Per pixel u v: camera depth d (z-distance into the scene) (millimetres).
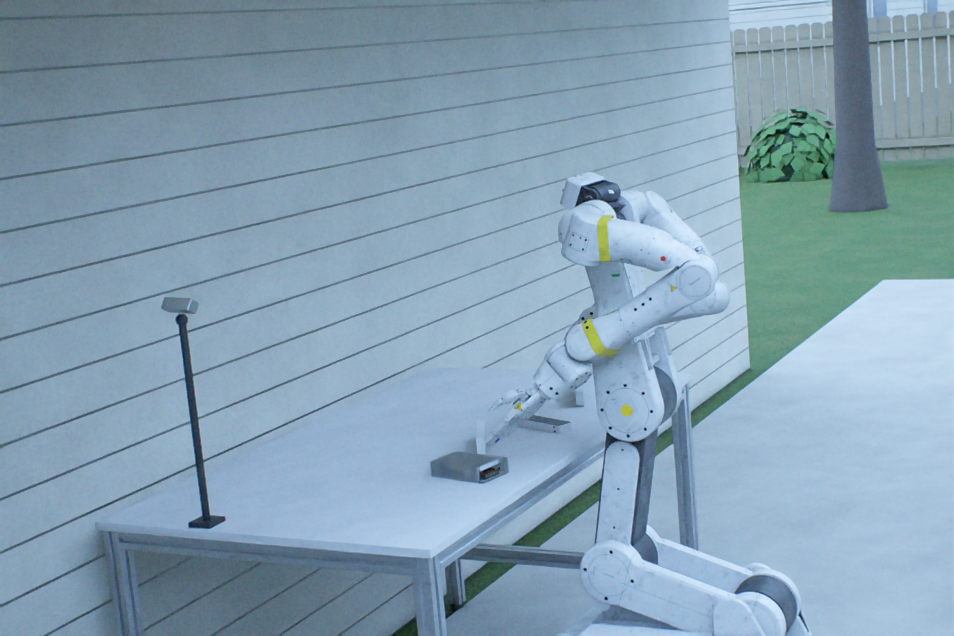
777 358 8271
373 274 4696
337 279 4515
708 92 7482
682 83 7153
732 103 7815
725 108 7715
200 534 3367
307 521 3360
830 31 18143
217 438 4002
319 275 4429
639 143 6668
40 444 3427
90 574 3572
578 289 6083
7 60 3336
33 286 3407
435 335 5044
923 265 10858
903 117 17956
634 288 3610
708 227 7485
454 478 3581
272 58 4220
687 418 4478
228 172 4043
